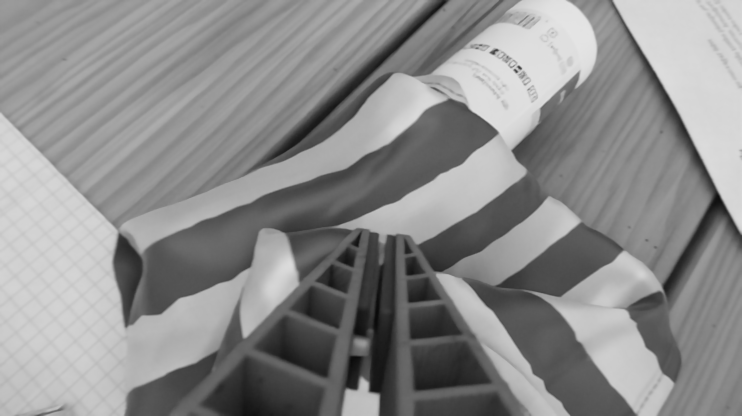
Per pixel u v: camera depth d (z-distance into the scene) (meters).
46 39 0.175
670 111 0.197
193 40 0.182
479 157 0.129
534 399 0.133
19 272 0.147
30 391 0.137
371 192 0.123
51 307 0.145
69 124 0.165
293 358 0.058
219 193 0.130
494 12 0.203
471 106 0.140
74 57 0.174
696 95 0.196
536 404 0.135
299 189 0.125
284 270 0.102
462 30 0.198
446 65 0.152
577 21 0.156
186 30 0.183
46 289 0.147
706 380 0.163
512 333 0.135
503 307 0.137
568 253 0.163
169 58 0.178
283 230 0.122
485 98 0.142
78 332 0.144
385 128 0.131
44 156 0.161
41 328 0.143
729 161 0.187
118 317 0.147
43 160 0.159
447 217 0.132
